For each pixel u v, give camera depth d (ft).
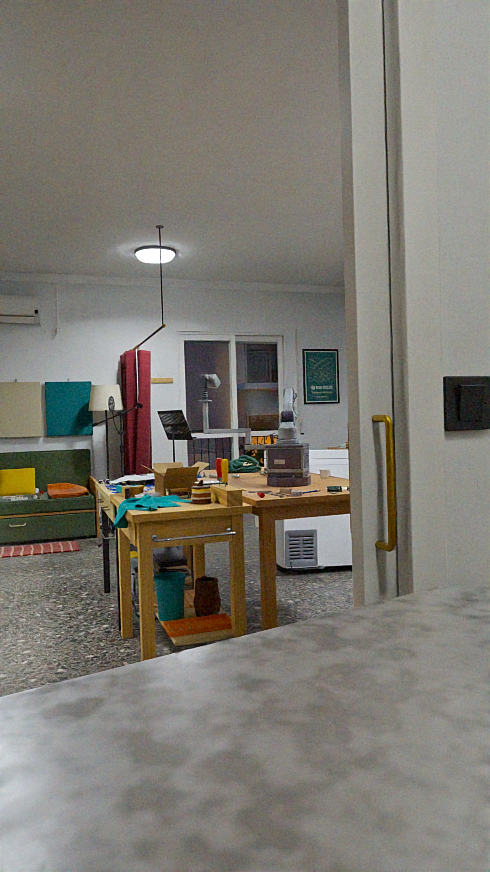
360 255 3.104
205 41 8.712
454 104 3.115
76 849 0.757
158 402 23.239
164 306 23.282
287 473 10.210
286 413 10.530
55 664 9.396
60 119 10.812
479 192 3.168
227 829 0.785
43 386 21.925
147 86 9.835
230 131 11.458
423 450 3.027
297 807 0.825
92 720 1.085
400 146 2.986
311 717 1.072
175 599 9.242
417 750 0.956
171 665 1.319
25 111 10.500
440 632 1.468
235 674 1.262
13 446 21.623
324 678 1.230
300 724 1.048
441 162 3.093
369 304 3.122
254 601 12.324
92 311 22.442
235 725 1.052
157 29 8.413
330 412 25.522
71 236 17.562
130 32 8.460
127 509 8.524
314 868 0.713
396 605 1.686
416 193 3.003
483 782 0.868
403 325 3.014
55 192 14.200
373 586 3.143
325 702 1.126
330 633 1.484
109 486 12.104
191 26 8.372
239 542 8.656
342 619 1.584
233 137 11.705
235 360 24.289
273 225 17.124
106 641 10.320
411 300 2.999
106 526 13.237
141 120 10.936
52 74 9.416
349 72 3.083
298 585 13.398
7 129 11.117
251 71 9.500
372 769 0.908
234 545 8.633
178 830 0.786
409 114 2.987
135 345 22.947
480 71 3.163
